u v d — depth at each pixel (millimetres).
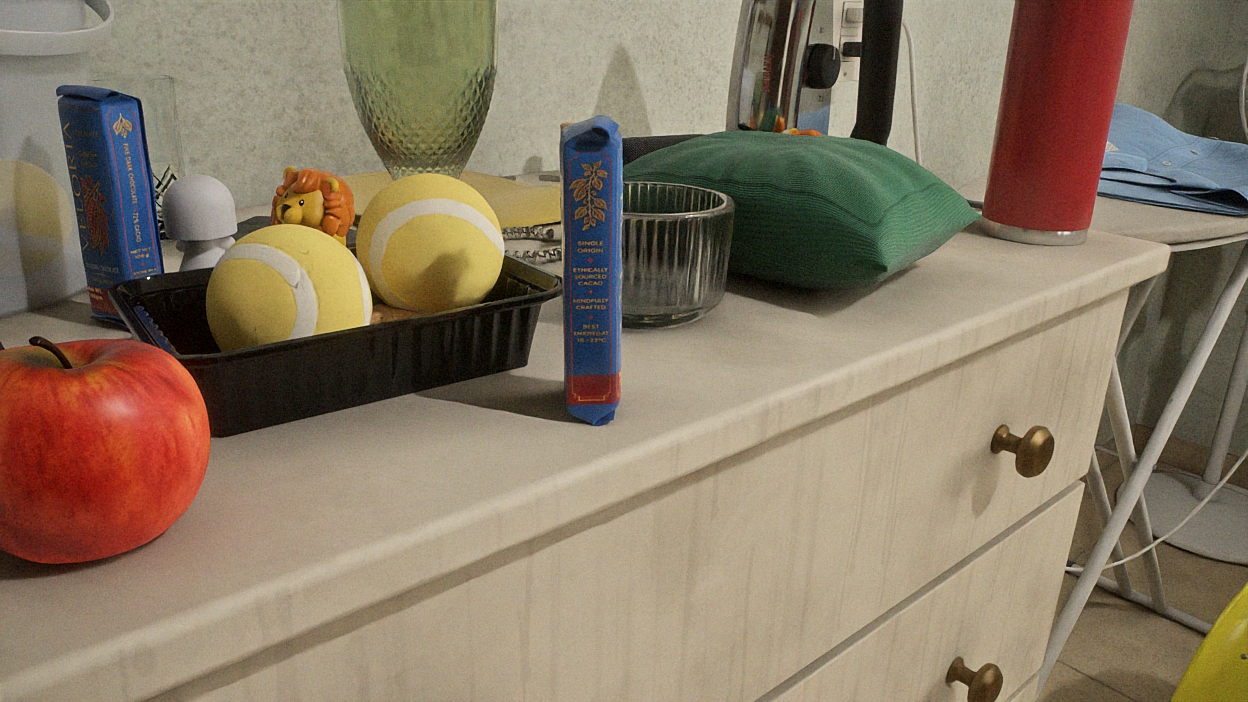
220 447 333
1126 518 1290
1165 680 1573
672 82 987
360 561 272
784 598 469
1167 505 2076
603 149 321
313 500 299
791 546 459
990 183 673
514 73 855
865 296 526
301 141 742
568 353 348
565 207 328
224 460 324
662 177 551
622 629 388
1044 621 762
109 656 230
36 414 236
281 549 272
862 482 488
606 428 355
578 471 325
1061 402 646
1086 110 618
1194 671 1124
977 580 636
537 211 668
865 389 434
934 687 640
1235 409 2000
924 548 563
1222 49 2056
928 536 562
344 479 313
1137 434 2384
